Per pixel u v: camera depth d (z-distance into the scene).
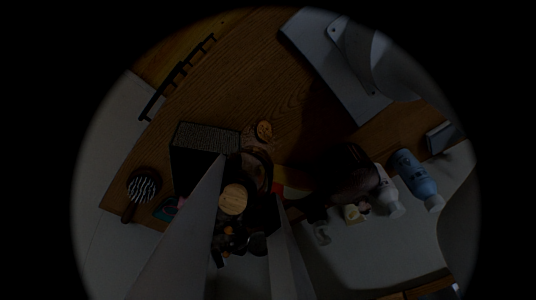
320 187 0.450
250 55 0.217
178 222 0.054
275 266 0.093
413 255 0.358
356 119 0.300
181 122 0.268
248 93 0.258
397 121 0.320
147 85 0.801
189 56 0.422
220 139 0.272
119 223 0.492
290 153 0.357
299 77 0.247
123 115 0.634
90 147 0.483
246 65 0.227
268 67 0.232
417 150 0.384
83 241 0.389
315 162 0.383
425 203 0.317
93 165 0.478
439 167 0.389
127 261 0.469
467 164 0.347
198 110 0.267
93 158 0.484
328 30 0.189
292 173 0.371
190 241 0.054
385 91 0.193
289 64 0.232
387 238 0.405
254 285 0.578
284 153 0.355
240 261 0.662
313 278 0.473
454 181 0.357
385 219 0.424
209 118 0.280
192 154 0.246
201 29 0.664
